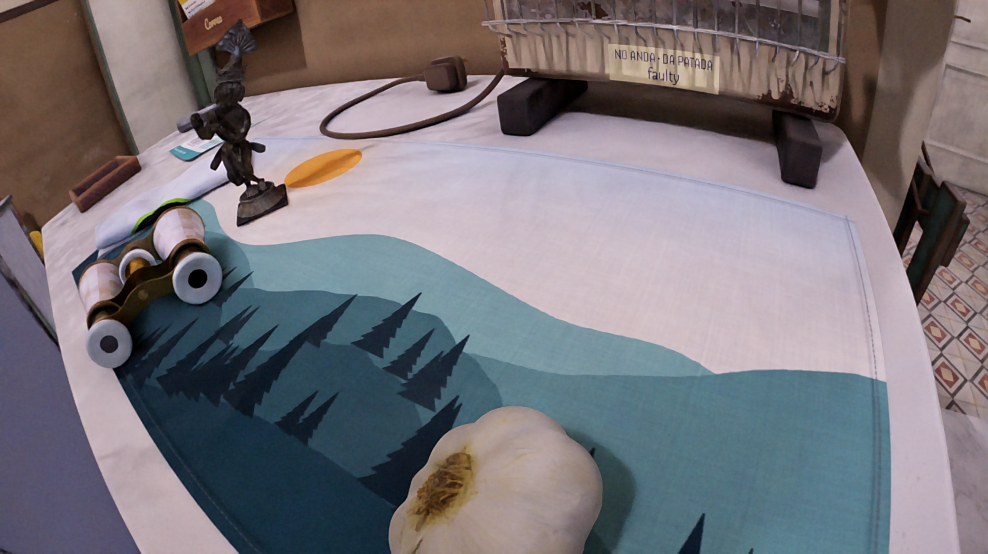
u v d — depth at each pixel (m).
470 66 0.476
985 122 1.186
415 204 0.234
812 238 0.165
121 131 1.448
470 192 0.235
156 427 0.132
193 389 0.147
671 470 0.102
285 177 0.304
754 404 0.111
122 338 0.159
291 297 0.186
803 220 0.176
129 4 1.121
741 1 0.177
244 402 0.140
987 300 0.872
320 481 0.114
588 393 0.127
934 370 0.776
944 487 0.065
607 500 0.099
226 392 0.145
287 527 0.102
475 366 0.142
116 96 1.238
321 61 0.588
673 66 0.238
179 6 0.573
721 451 0.102
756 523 0.083
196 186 0.306
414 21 0.470
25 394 0.403
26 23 0.856
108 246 0.278
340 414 0.133
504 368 0.140
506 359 0.143
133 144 1.386
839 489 0.080
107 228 0.270
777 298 0.142
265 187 0.262
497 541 0.061
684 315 0.145
